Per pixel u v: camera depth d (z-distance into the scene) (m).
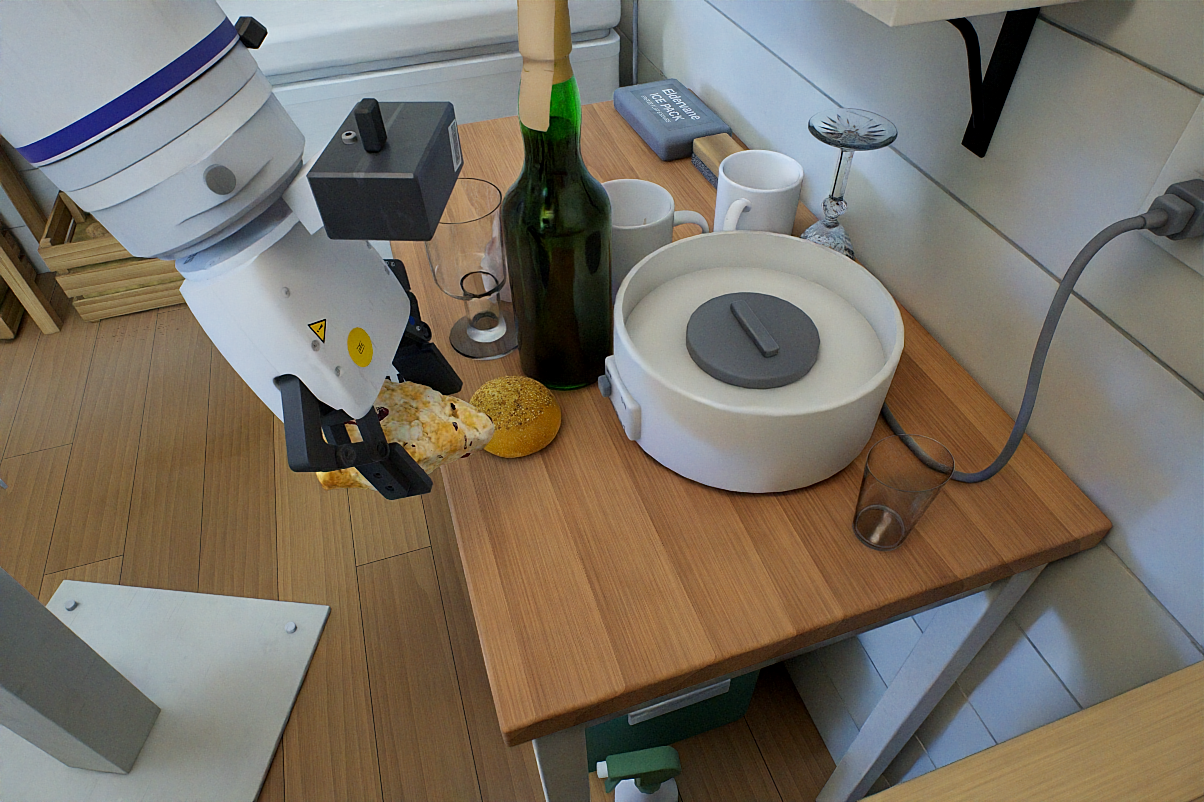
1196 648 0.486
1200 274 0.422
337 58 0.956
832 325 0.579
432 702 1.191
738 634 0.469
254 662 1.228
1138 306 0.469
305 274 0.349
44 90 0.259
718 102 0.969
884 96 0.654
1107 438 0.515
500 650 0.464
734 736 1.148
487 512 0.537
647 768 0.873
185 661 1.230
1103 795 0.264
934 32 0.580
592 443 0.581
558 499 0.544
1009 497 0.540
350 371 0.370
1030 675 0.650
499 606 0.485
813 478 0.527
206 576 1.357
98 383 1.717
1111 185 0.467
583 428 0.593
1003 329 0.585
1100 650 0.566
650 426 0.532
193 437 1.596
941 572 0.498
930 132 0.611
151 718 1.151
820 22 0.717
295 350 0.345
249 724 1.157
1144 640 0.525
